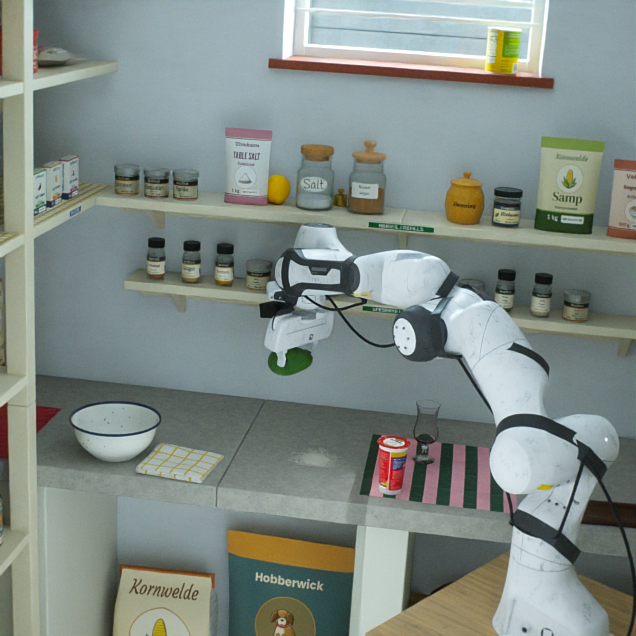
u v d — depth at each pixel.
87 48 2.789
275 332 2.500
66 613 2.775
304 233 2.479
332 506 2.425
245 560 3.002
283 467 2.569
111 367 3.015
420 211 2.760
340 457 2.640
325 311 2.597
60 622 2.737
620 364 2.812
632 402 2.834
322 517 2.436
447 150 2.731
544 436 1.888
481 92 2.681
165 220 2.882
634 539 2.346
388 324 2.871
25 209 2.297
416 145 2.738
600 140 2.672
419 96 2.705
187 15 2.732
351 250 2.833
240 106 2.774
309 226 2.475
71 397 2.900
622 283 2.757
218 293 2.782
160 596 3.030
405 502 2.435
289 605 2.981
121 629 3.029
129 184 2.732
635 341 2.767
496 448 1.897
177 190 2.716
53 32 2.790
